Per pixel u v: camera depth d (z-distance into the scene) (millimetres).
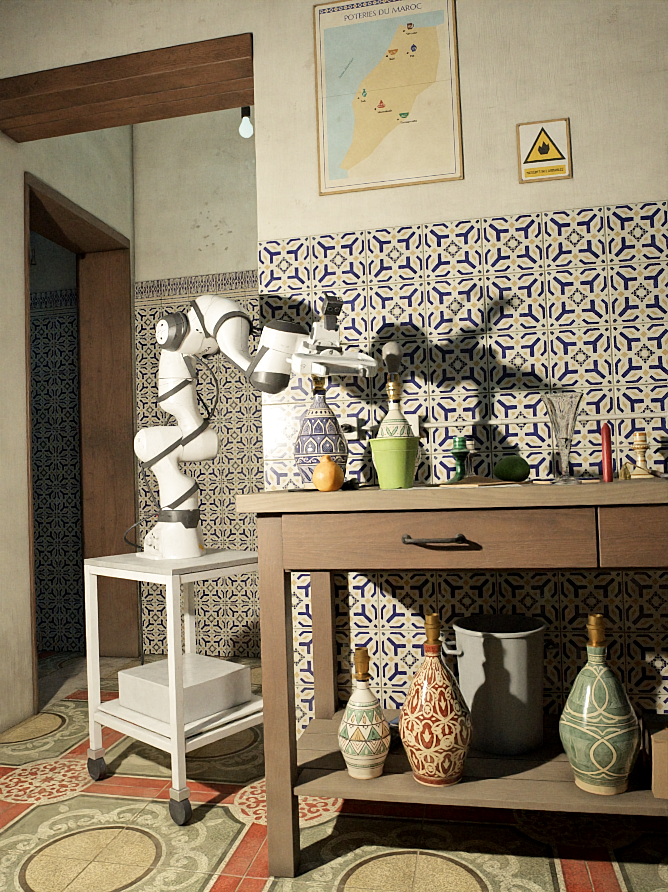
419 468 1991
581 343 1905
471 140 1990
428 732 1444
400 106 2030
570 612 1894
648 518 1329
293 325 1662
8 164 2554
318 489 1499
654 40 1890
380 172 2038
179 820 1713
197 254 3450
